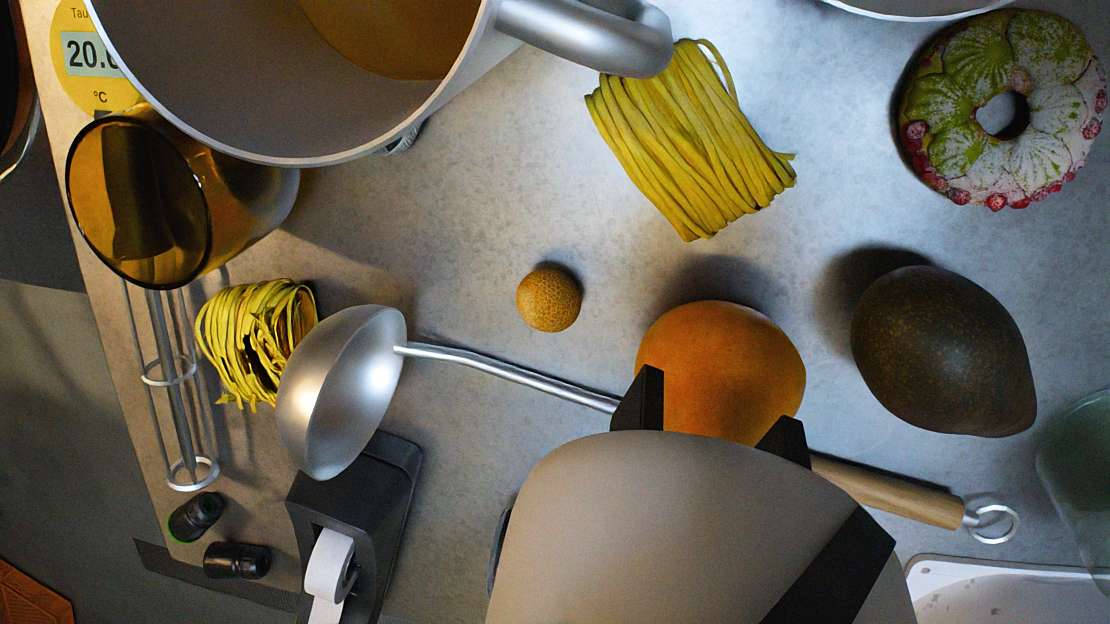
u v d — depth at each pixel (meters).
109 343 0.422
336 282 0.359
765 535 0.093
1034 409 0.264
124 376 0.430
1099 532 0.310
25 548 2.220
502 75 0.296
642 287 0.319
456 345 0.356
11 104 0.525
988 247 0.274
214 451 0.435
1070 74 0.227
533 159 0.307
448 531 0.411
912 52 0.254
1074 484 0.304
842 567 0.086
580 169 0.304
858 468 0.320
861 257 0.289
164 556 1.976
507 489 0.386
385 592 0.425
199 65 0.186
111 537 2.021
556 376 0.349
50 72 0.353
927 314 0.231
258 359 0.341
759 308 0.309
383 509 0.347
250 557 0.445
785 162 0.279
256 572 0.443
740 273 0.305
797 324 0.308
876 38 0.256
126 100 0.314
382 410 0.348
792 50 0.265
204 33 0.193
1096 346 0.277
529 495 0.110
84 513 2.010
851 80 0.264
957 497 0.311
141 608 2.150
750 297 0.308
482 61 0.164
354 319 0.292
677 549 0.090
